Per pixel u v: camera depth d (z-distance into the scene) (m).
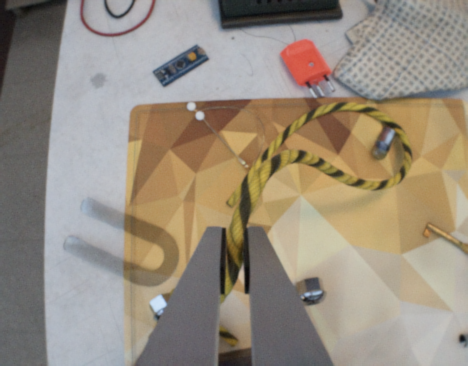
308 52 0.380
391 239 0.345
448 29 0.346
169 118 0.379
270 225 0.351
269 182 0.361
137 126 0.378
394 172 0.361
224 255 0.174
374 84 0.366
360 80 0.371
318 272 0.339
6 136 1.379
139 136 0.375
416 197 0.354
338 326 0.327
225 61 0.398
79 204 0.363
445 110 0.377
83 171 0.371
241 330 0.328
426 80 0.357
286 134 0.364
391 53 0.366
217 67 0.396
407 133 0.371
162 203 0.358
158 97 0.389
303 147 0.369
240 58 0.398
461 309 0.326
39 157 1.353
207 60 0.397
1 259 1.260
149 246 0.348
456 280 0.333
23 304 1.220
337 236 0.347
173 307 0.141
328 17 0.399
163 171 0.366
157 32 0.410
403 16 0.358
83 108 0.388
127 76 0.396
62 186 0.368
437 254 0.340
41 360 1.171
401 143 0.368
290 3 0.382
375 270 0.339
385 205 0.353
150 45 0.405
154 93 0.390
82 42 0.410
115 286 0.343
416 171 0.361
